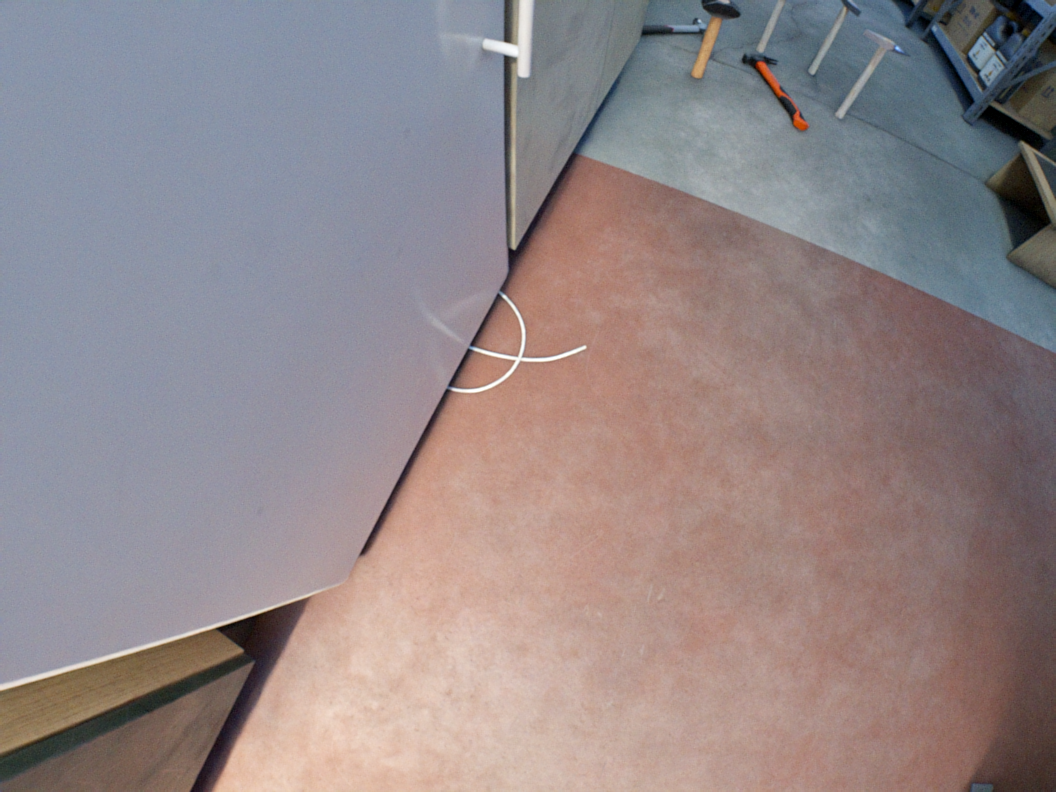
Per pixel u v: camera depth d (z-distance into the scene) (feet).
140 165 0.383
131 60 0.328
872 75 4.813
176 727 0.715
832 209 3.218
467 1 0.935
